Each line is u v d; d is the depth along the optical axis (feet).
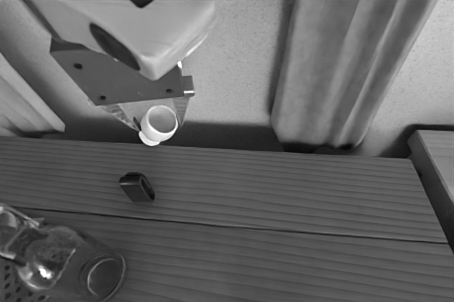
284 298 0.981
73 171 1.416
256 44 1.268
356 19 0.911
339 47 1.000
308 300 0.973
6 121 1.713
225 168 1.393
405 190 1.265
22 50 1.441
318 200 1.248
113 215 1.238
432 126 1.605
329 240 1.119
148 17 0.420
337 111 1.335
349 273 1.030
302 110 1.362
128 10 0.411
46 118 1.588
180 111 1.047
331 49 1.032
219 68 1.410
